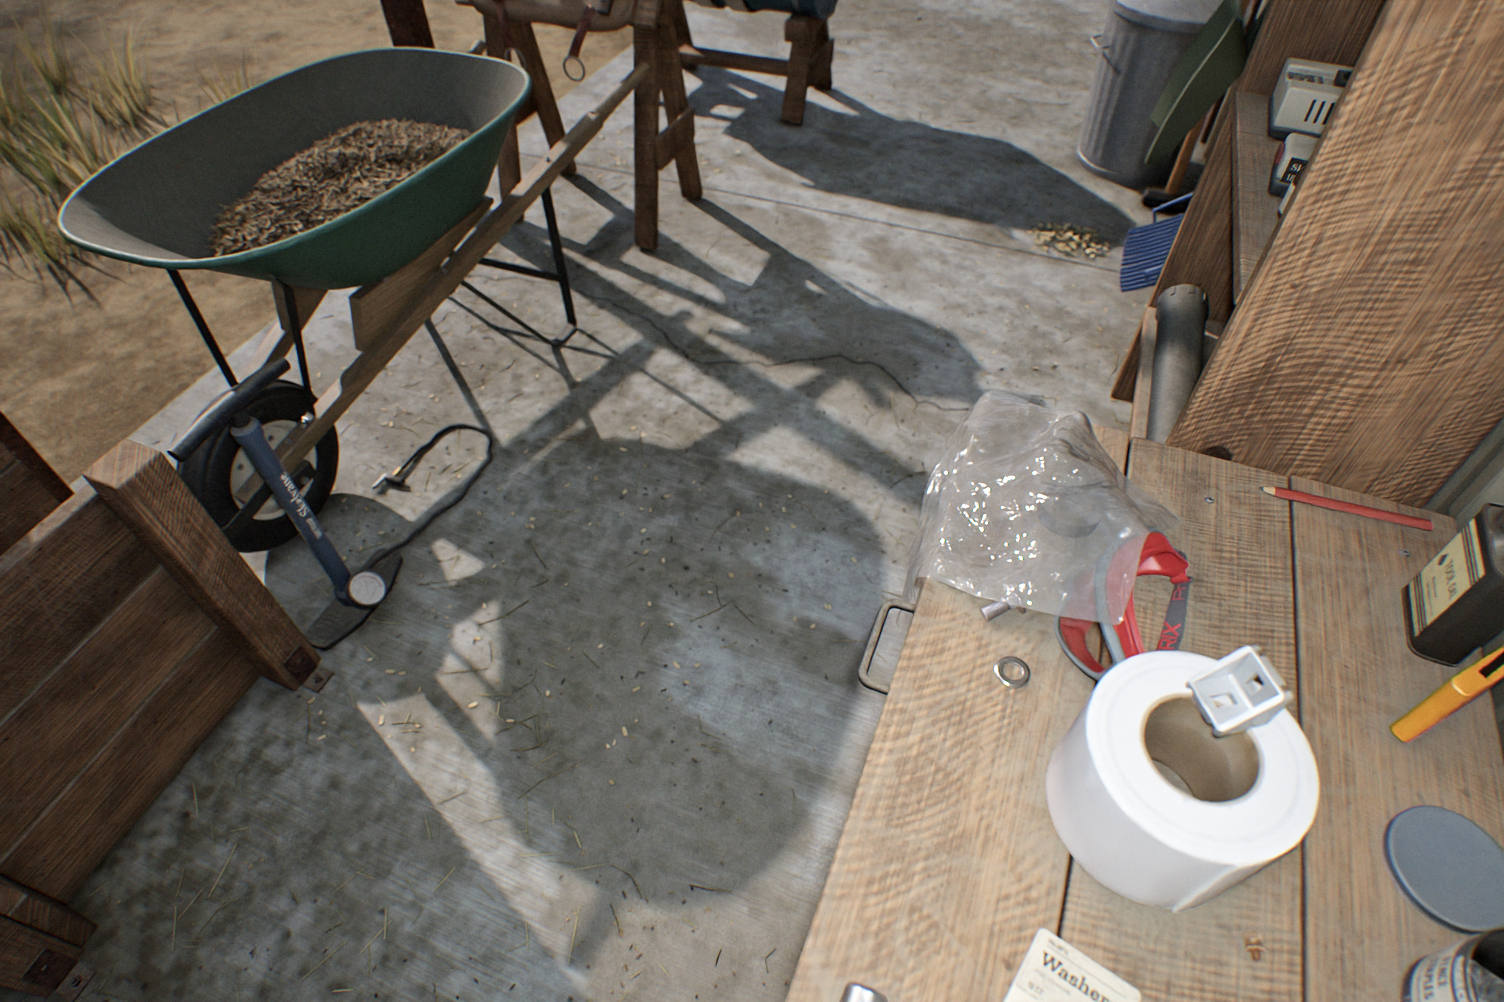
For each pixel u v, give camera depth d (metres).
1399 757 0.642
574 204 2.891
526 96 1.791
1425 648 0.695
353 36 4.062
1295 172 0.912
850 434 2.108
